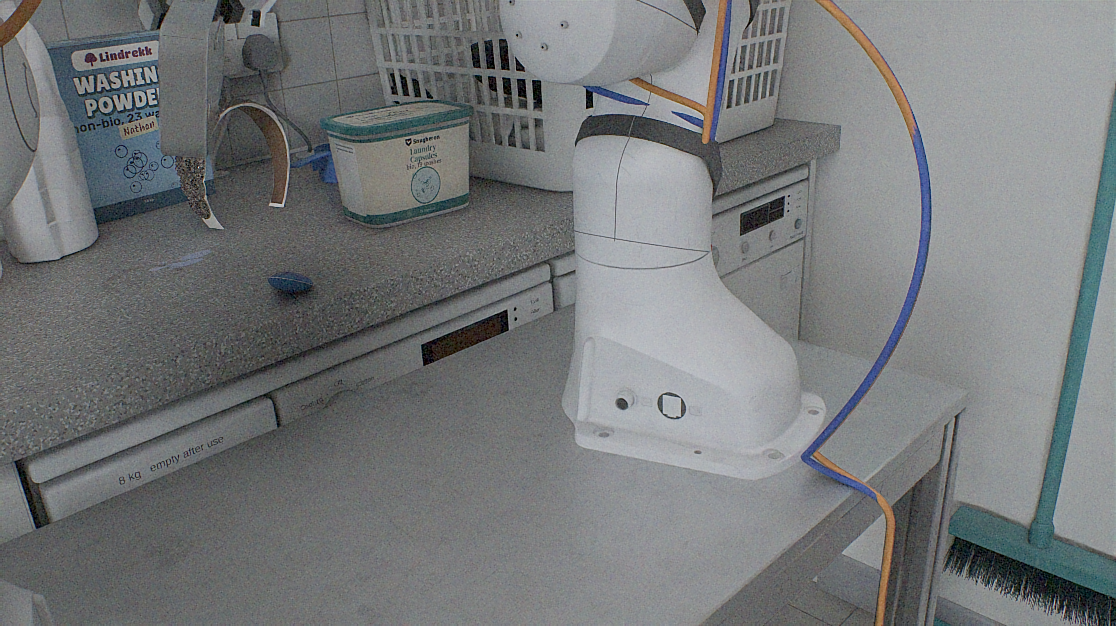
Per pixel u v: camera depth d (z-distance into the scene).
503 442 0.741
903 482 0.730
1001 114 1.298
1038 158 1.280
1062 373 1.348
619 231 0.687
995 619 1.551
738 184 1.284
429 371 0.870
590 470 0.697
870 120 1.441
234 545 0.627
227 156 1.375
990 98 1.302
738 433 0.689
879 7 1.374
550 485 0.680
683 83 0.686
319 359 0.892
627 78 0.632
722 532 0.617
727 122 1.360
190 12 0.575
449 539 0.624
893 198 1.454
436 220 1.061
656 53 0.619
